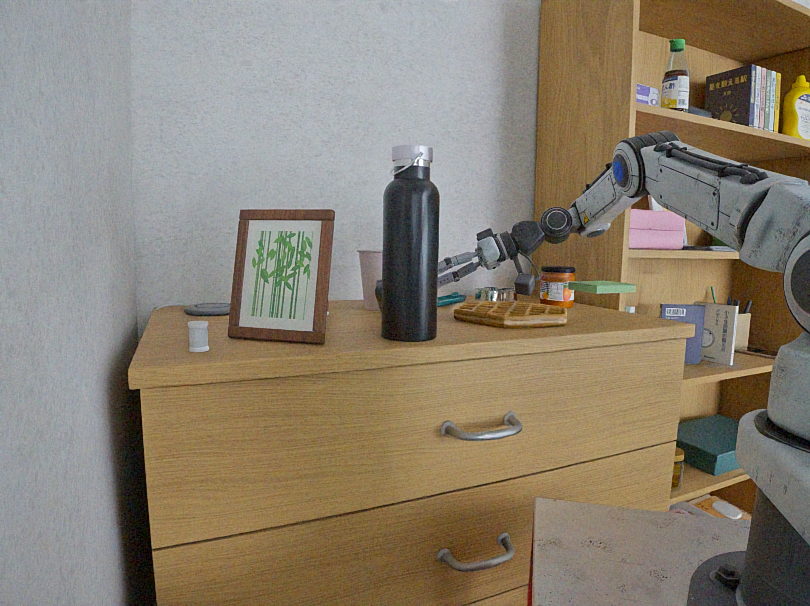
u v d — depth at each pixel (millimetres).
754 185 375
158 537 514
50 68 325
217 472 532
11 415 240
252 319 632
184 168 896
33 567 255
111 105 616
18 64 259
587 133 1033
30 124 282
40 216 303
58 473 320
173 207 897
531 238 772
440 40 1068
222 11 889
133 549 669
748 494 1494
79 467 382
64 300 360
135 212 872
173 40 863
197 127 897
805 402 303
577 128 1059
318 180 998
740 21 1171
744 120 1234
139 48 843
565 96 1088
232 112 918
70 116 387
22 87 266
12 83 250
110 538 497
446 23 1069
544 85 1150
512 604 727
